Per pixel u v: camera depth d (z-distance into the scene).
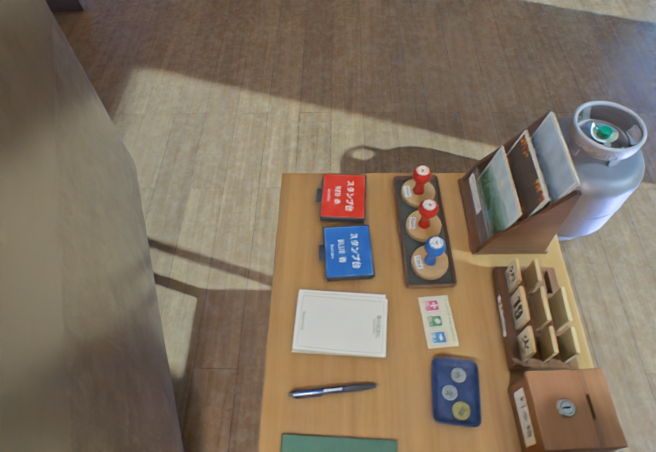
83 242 0.990
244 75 2.315
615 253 1.714
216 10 2.627
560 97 2.163
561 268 0.802
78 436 0.709
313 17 2.558
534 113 2.112
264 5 2.637
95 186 1.199
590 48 2.348
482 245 0.802
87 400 0.778
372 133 2.075
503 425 0.670
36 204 0.813
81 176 1.109
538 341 0.712
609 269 1.680
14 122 0.823
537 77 2.242
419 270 0.787
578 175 1.453
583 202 1.485
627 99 2.144
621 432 0.572
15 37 0.948
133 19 2.610
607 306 1.604
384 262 0.820
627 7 2.527
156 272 1.734
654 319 1.573
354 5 2.608
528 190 0.749
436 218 0.842
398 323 0.759
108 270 1.100
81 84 1.361
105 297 1.022
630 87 2.186
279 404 0.697
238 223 1.840
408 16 2.536
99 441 0.774
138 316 1.231
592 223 1.579
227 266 1.739
